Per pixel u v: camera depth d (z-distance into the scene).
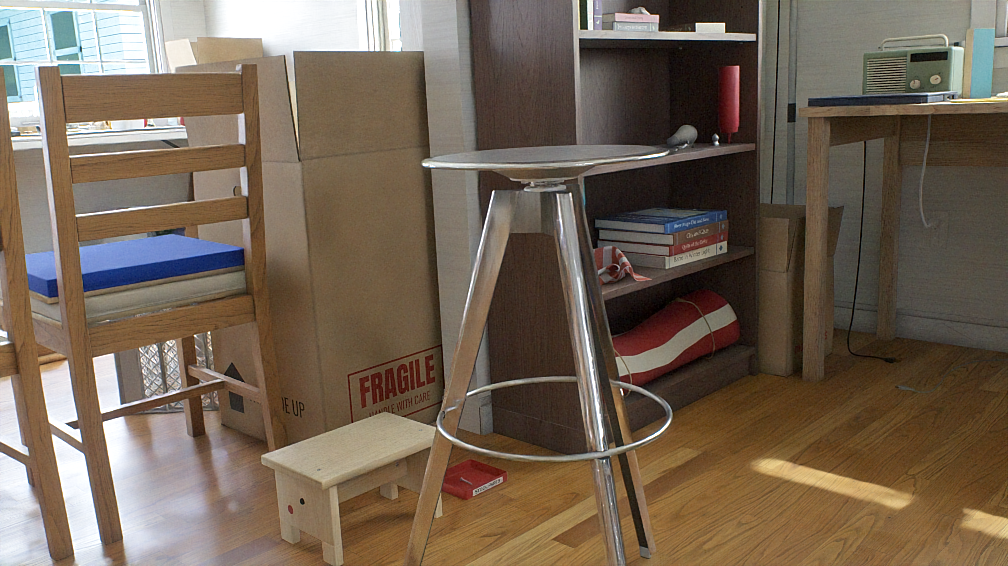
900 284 2.944
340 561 1.680
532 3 1.964
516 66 2.028
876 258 2.982
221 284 1.981
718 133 2.585
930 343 2.883
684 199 2.702
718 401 2.450
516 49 2.019
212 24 5.525
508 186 2.112
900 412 2.306
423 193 2.284
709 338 2.505
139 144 5.365
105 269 1.842
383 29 4.530
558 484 1.981
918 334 2.920
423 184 2.281
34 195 4.980
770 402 2.423
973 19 2.644
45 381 2.948
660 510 1.836
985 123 2.629
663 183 2.699
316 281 2.065
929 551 1.630
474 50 2.108
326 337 2.103
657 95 2.628
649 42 2.253
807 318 2.544
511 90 2.051
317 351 2.092
